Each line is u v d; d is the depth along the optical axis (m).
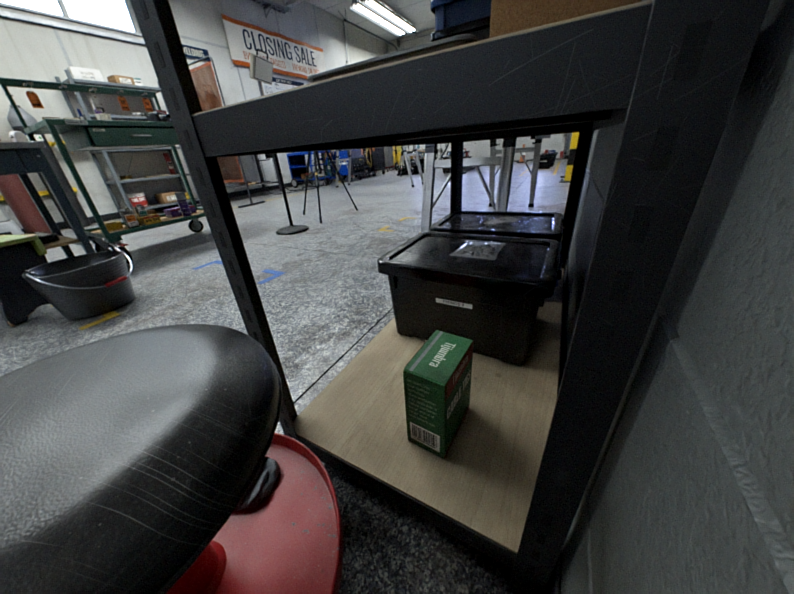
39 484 0.170
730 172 0.140
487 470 0.438
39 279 1.106
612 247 0.166
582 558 0.266
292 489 0.440
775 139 0.113
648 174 0.145
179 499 0.172
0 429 0.210
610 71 0.138
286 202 2.354
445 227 0.910
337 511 0.384
